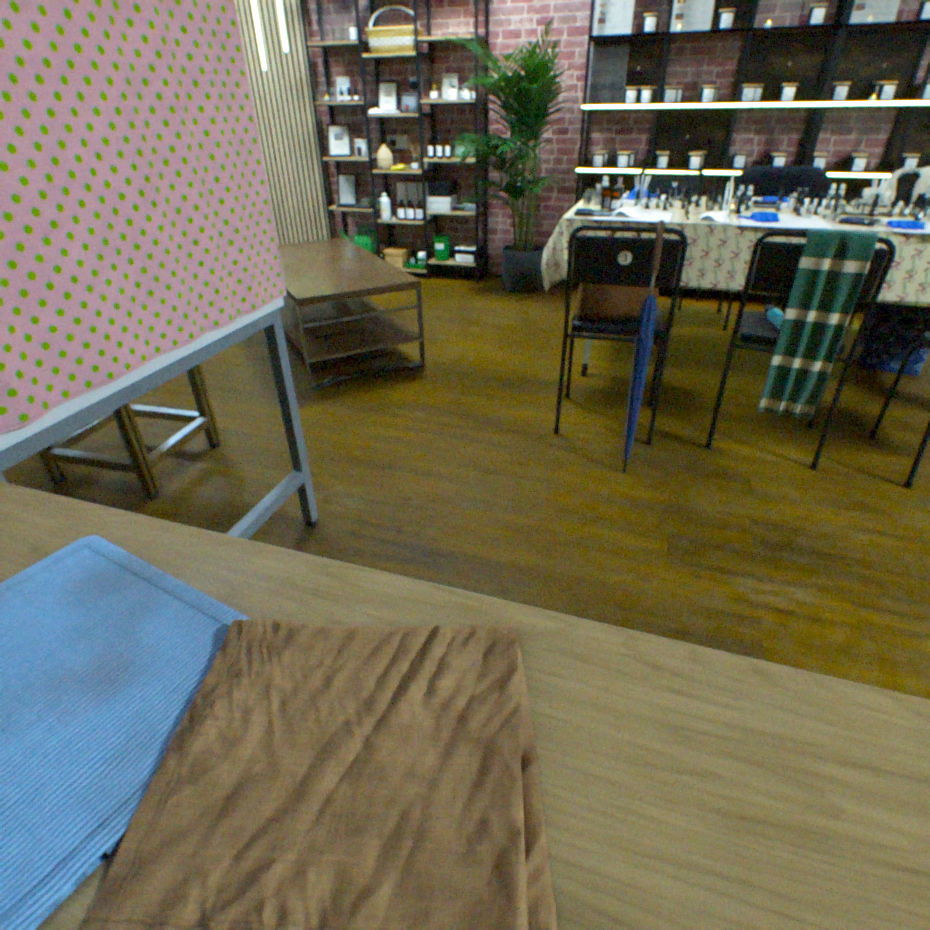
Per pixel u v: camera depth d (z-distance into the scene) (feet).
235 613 1.205
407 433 7.923
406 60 13.040
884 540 5.890
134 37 3.297
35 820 0.861
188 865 0.806
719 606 5.160
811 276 5.929
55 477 6.918
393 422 8.200
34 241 2.927
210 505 6.566
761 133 11.646
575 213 8.237
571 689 1.054
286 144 14.814
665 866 0.810
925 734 0.971
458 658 1.097
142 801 0.877
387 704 1.017
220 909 0.761
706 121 11.775
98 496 6.749
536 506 6.464
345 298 8.717
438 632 1.137
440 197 13.665
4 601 1.243
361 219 15.289
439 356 10.289
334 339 9.572
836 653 4.709
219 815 0.862
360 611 1.222
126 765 0.930
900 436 7.667
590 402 8.651
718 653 1.117
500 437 7.794
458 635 1.132
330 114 14.101
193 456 7.485
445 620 1.198
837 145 11.357
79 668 1.092
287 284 9.057
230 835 0.838
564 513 6.348
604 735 0.977
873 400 8.577
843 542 5.873
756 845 0.831
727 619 5.031
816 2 10.434
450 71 12.869
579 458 7.312
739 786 0.902
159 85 3.484
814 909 0.764
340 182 14.687
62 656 1.117
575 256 6.555
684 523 6.170
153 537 1.441
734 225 7.595
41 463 7.391
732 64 11.248
